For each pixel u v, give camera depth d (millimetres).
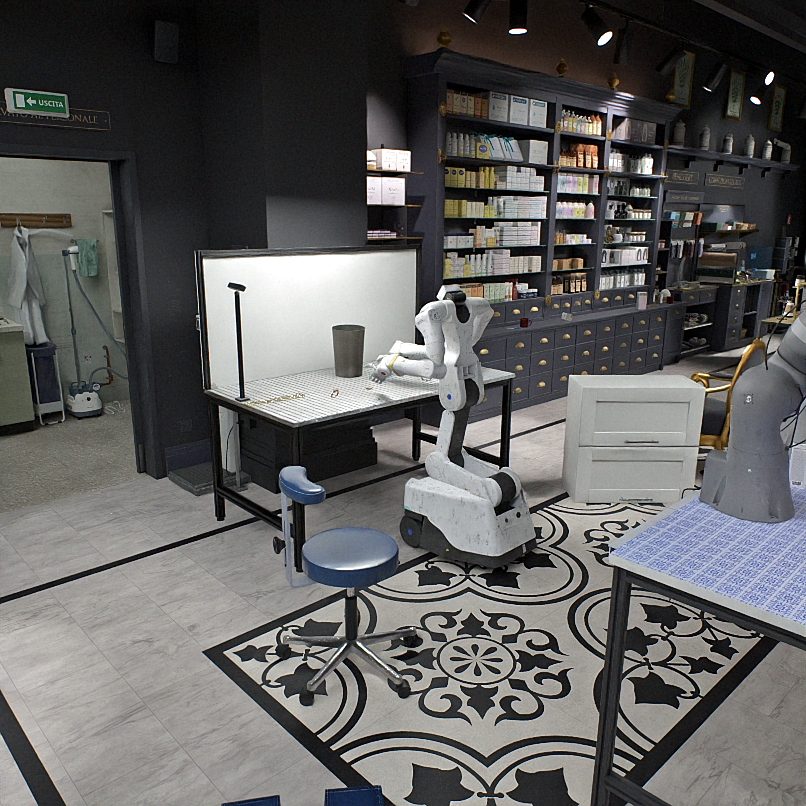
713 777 2273
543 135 6578
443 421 3759
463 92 5645
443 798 2186
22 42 3771
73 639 2988
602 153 7119
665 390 4290
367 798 2179
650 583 1790
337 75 4325
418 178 5728
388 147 5631
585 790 2220
